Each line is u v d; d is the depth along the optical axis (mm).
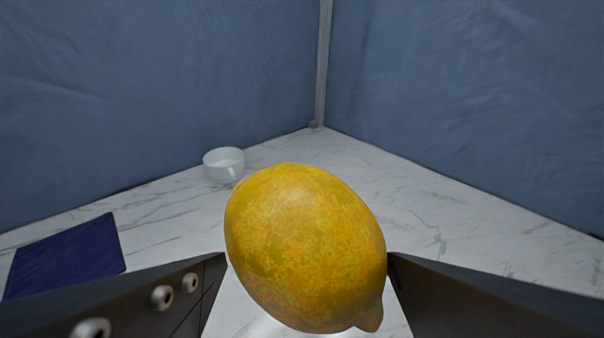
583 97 388
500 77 456
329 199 94
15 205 438
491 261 391
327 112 868
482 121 506
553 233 444
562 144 427
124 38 432
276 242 85
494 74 462
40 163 429
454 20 482
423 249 411
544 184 466
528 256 399
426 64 552
